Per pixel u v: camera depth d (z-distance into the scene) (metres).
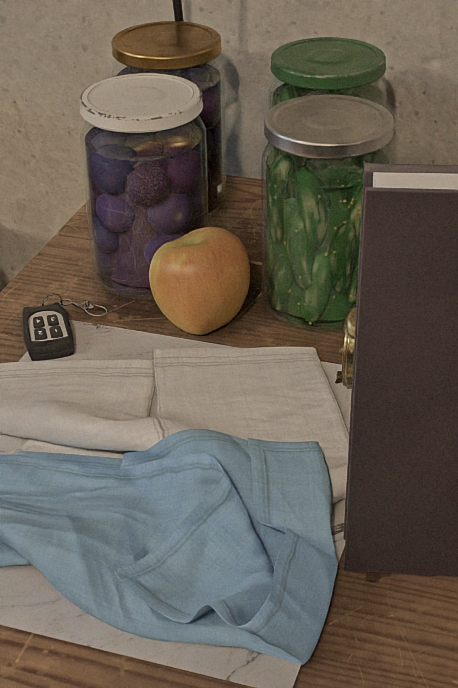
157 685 0.583
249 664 0.591
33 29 1.088
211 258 0.806
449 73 0.987
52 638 0.610
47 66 1.103
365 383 0.577
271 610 0.569
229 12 1.020
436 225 0.529
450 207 0.523
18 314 0.873
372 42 0.994
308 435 0.739
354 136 0.776
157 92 0.845
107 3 1.051
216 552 0.643
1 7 1.086
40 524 0.636
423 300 0.549
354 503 0.617
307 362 0.806
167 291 0.813
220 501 0.637
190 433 0.684
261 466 0.671
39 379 0.793
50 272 0.924
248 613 0.587
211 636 0.594
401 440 0.593
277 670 0.587
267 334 0.844
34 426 0.724
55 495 0.692
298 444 0.694
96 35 1.071
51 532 0.631
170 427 0.692
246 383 0.787
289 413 0.758
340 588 0.635
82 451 0.730
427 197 0.522
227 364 0.806
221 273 0.809
